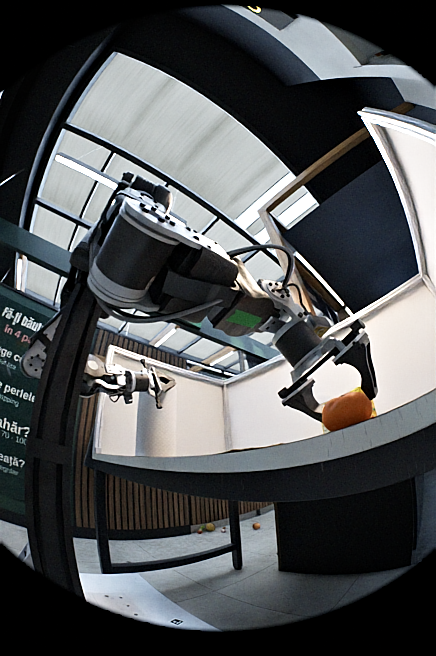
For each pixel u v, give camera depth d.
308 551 0.628
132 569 0.455
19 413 1.131
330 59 0.648
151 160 2.776
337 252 2.100
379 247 2.017
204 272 0.193
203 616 0.246
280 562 0.671
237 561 0.751
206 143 2.646
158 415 0.585
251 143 2.666
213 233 4.012
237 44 1.148
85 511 1.042
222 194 3.385
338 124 2.169
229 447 1.289
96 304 0.343
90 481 1.243
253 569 0.695
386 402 0.757
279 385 1.251
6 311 1.383
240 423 1.344
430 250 0.567
